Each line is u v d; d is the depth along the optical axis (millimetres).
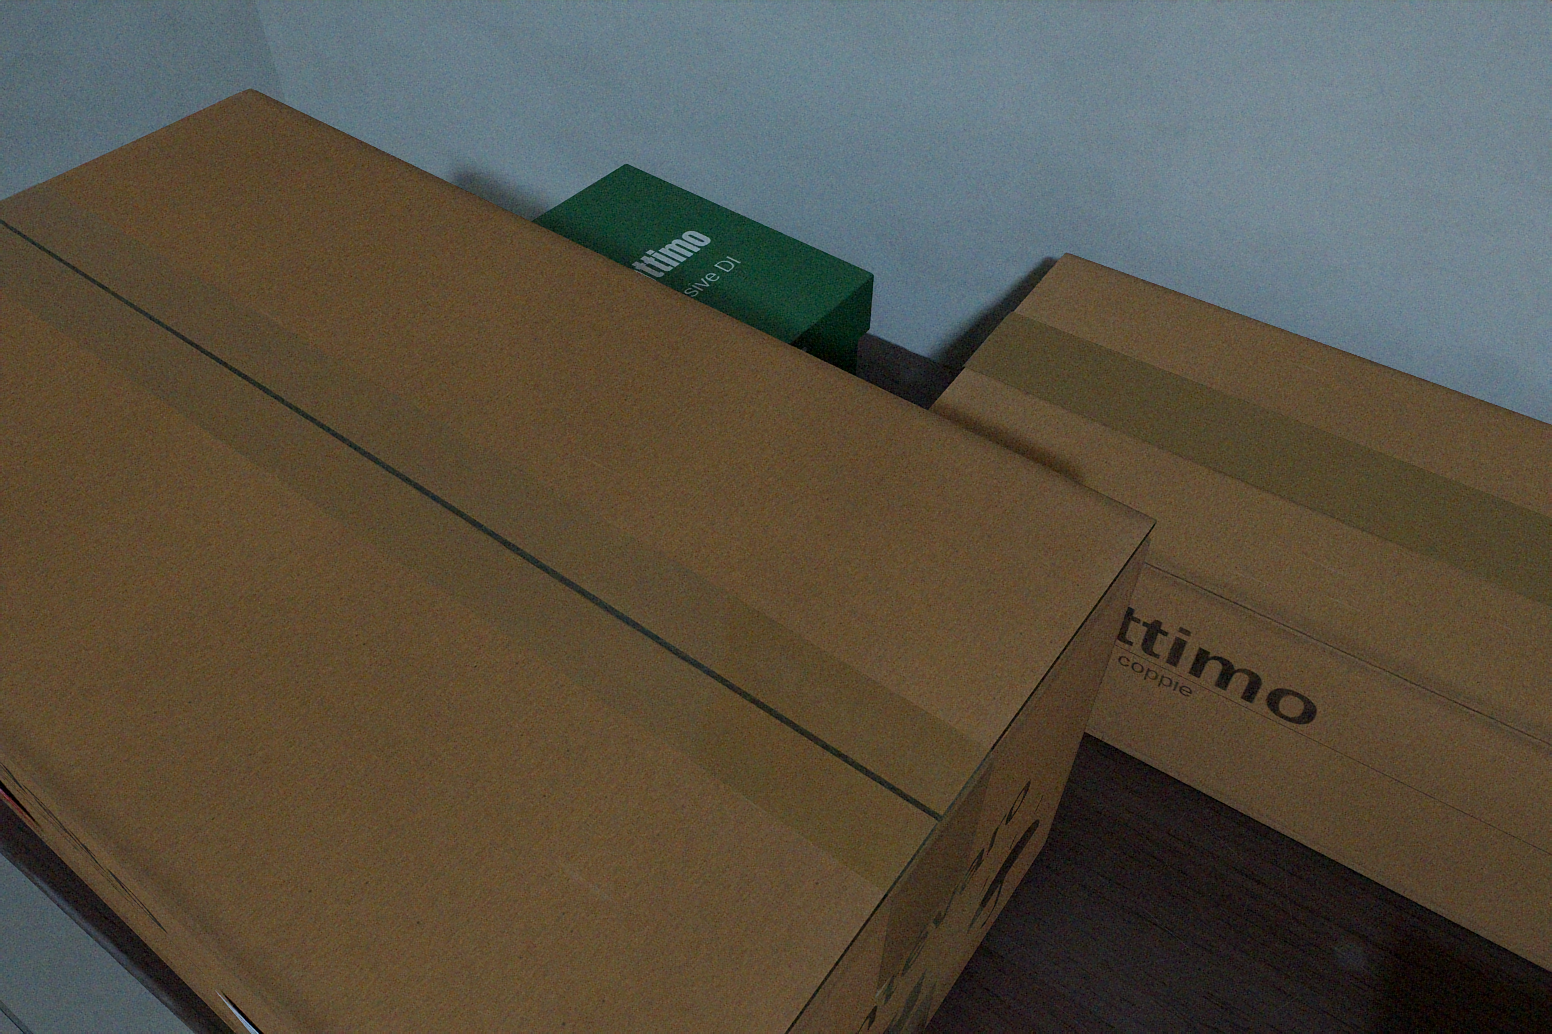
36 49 828
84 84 865
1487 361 553
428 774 298
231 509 358
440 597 336
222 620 330
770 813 290
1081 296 568
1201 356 538
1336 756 463
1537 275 518
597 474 369
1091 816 512
